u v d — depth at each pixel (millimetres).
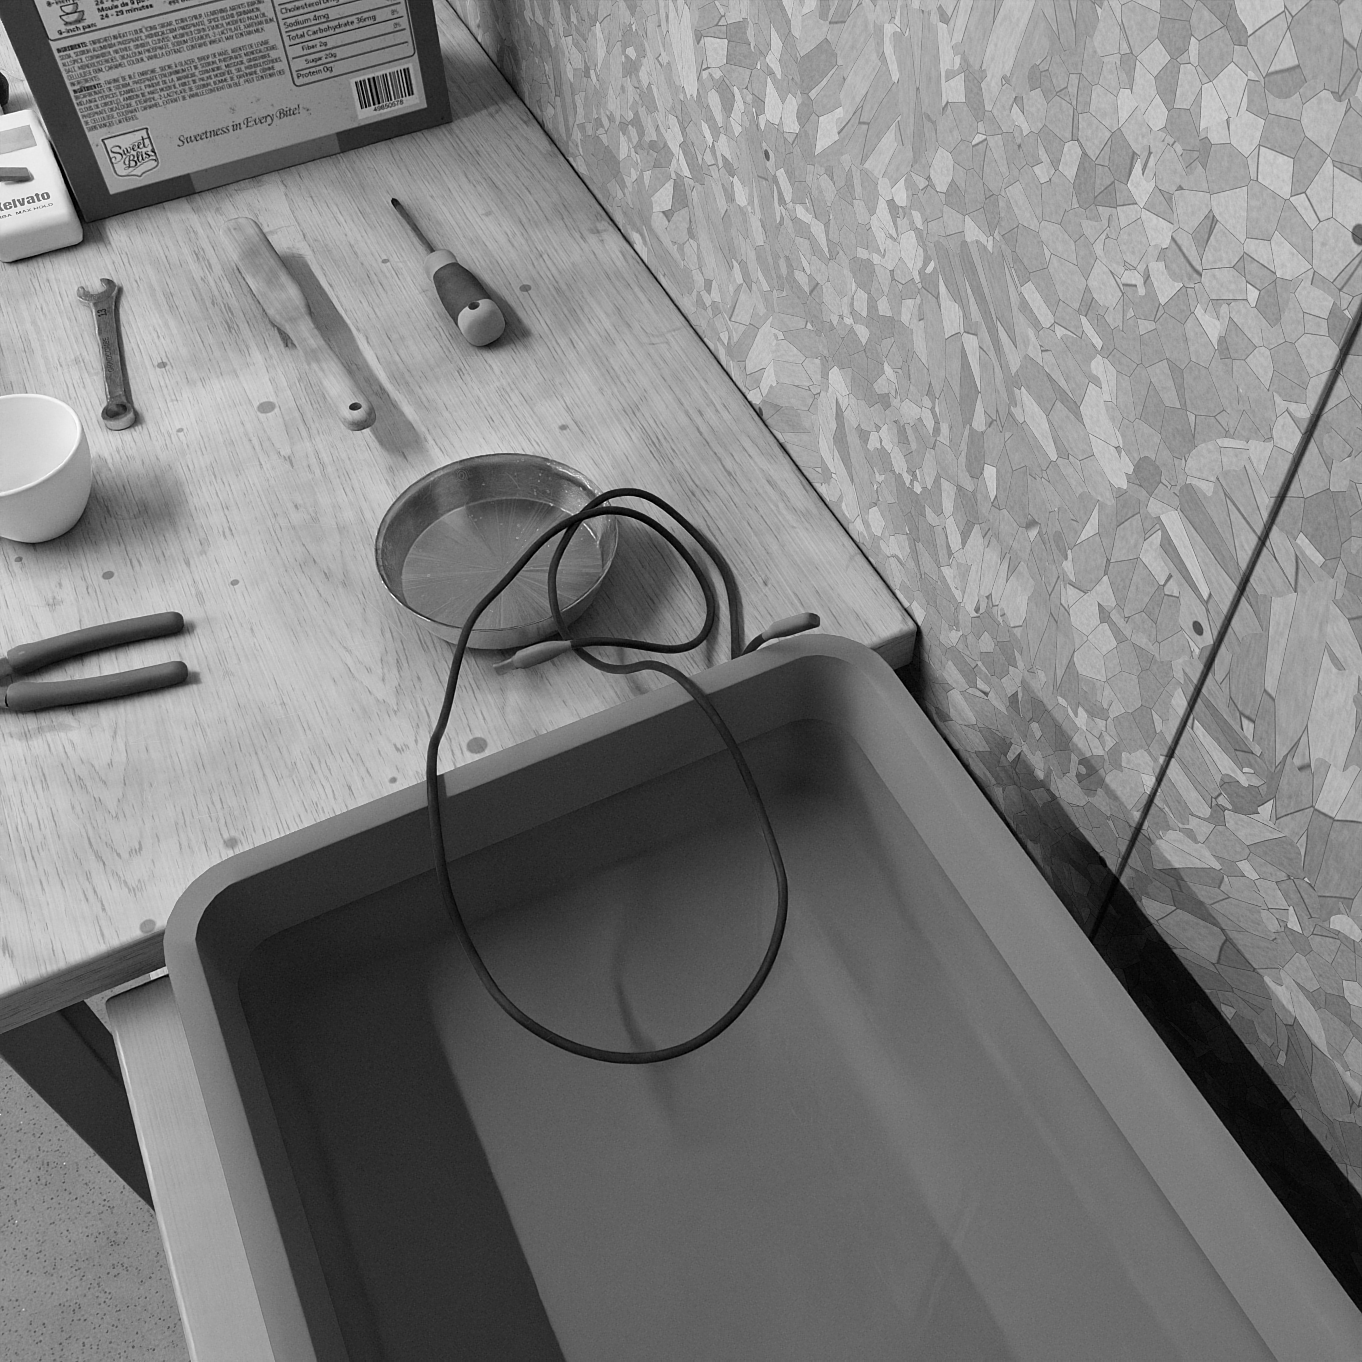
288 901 715
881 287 784
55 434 961
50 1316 1516
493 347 1064
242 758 843
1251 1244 589
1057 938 662
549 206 1169
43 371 1057
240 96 1148
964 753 905
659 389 1031
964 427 755
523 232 1148
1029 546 738
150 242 1150
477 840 748
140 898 788
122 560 941
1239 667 613
